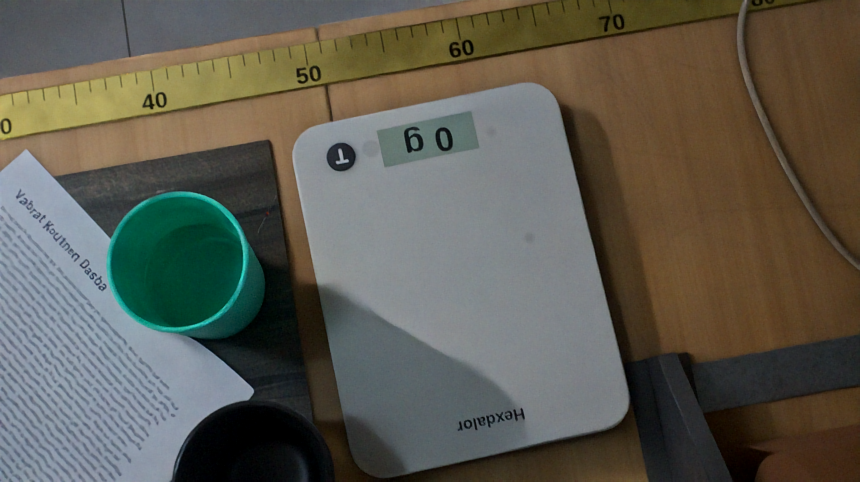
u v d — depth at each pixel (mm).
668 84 682
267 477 631
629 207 668
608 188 670
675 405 597
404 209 650
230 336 652
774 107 679
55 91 681
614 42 687
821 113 678
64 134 677
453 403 629
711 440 572
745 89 681
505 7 691
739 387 647
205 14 1601
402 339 636
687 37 687
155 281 640
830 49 686
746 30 688
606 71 684
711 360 651
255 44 687
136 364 649
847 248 663
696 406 590
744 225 666
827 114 678
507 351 635
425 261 644
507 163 655
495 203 650
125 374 648
